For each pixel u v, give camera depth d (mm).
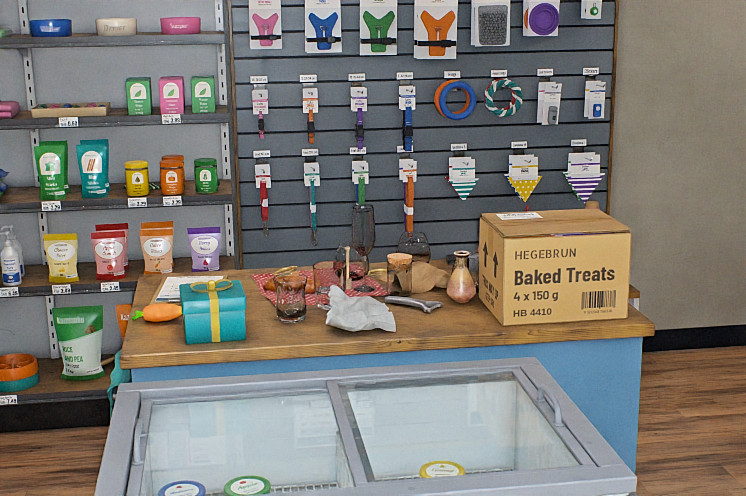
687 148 4619
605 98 4485
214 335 2331
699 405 4227
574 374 2453
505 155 4470
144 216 4296
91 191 3946
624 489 1784
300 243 4432
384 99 4335
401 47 4293
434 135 4403
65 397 4016
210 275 2855
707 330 4849
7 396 3979
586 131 4497
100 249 4018
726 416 4120
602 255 2414
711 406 4216
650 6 4438
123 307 4115
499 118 4427
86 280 4045
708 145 4630
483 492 1745
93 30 4090
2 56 4064
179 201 3964
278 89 4261
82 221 4264
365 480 1788
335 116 4322
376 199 4434
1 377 4006
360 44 4227
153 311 2459
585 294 2432
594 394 2474
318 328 2419
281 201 4376
